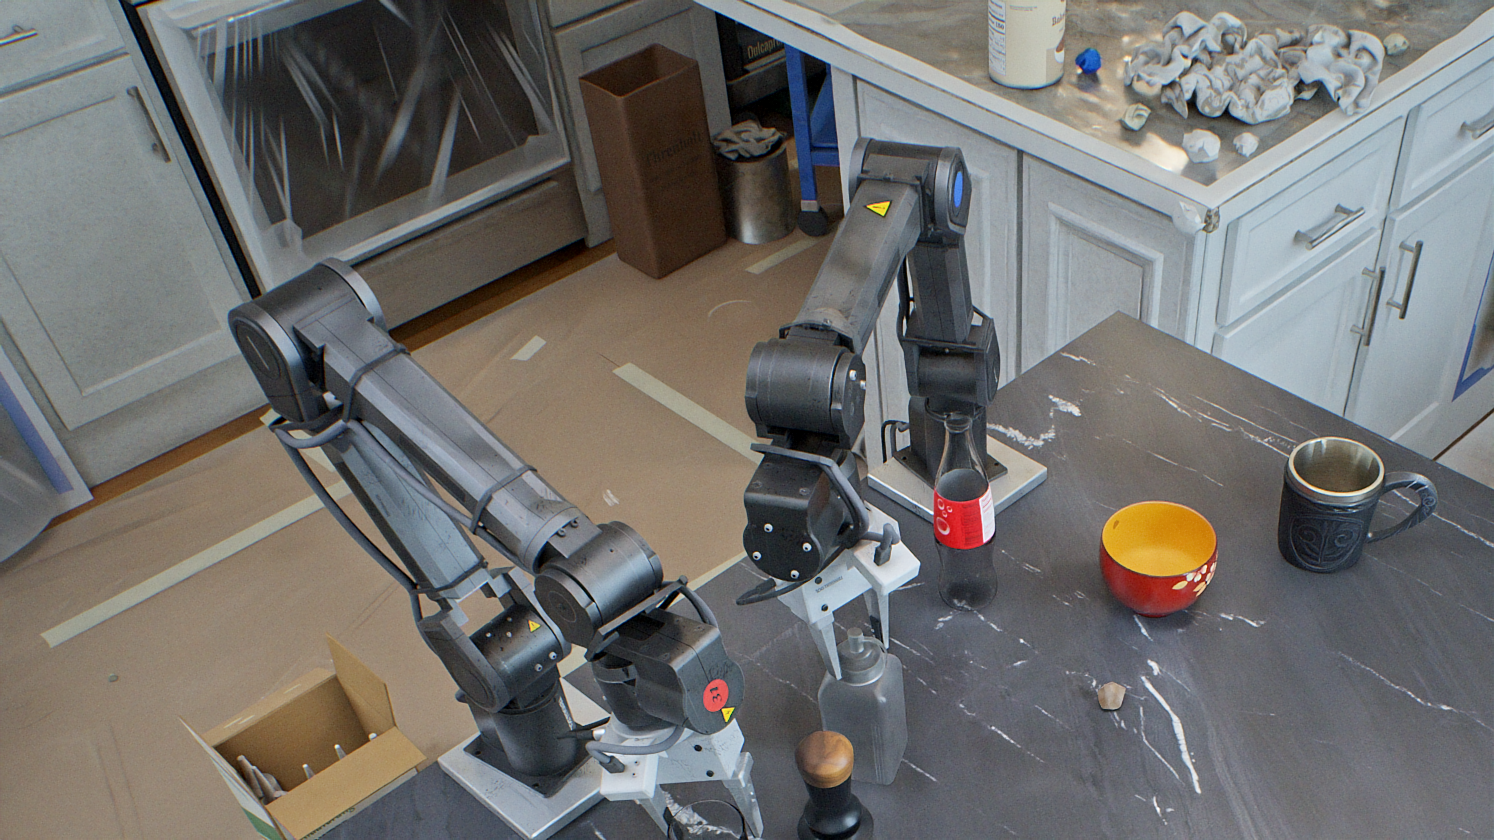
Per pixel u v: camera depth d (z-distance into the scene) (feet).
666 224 10.725
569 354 10.333
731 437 9.732
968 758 4.333
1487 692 4.512
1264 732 4.403
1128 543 4.774
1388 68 6.569
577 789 4.185
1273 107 6.169
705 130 10.551
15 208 8.188
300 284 3.314
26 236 8.302
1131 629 4.680
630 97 9.932
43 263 8.439
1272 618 4.714
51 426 9.008
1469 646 4.638
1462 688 4.522
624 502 9.324
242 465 9.536
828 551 3.423
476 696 3.915
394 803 4.216
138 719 8.133
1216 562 4.883
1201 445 5.278
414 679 8.335
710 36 10.919
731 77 11.506
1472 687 4.525
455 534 3.751
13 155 8.053
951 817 4.192
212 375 9.591
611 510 9.274
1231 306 6.453
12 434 8.689
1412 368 8.368
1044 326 7.047
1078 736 4.390
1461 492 5.118
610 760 3.427
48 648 8.479
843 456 3.503
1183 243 6.161
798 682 4.526
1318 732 4.404
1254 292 6.553
